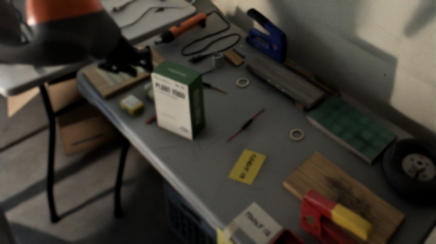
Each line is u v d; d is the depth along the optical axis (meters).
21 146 2.199
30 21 0.859
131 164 2.152
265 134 1.378
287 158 1.304
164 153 1.290
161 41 1.686
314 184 1.211
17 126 2.306
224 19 1.906
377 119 1.468
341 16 1.537
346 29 1.541
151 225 1.894
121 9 1.937
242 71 1.631
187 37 1.791
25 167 2.097
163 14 1.925
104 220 1.899
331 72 1.665
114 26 0.986
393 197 1.216
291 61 1.676
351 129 1.394
